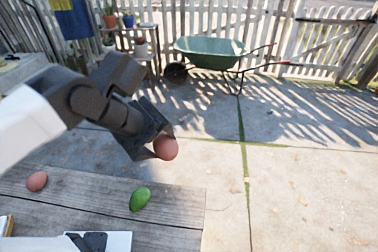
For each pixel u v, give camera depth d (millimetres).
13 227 551
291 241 1208
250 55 2749
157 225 567
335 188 1485
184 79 2640
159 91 2589
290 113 2224
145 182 679
